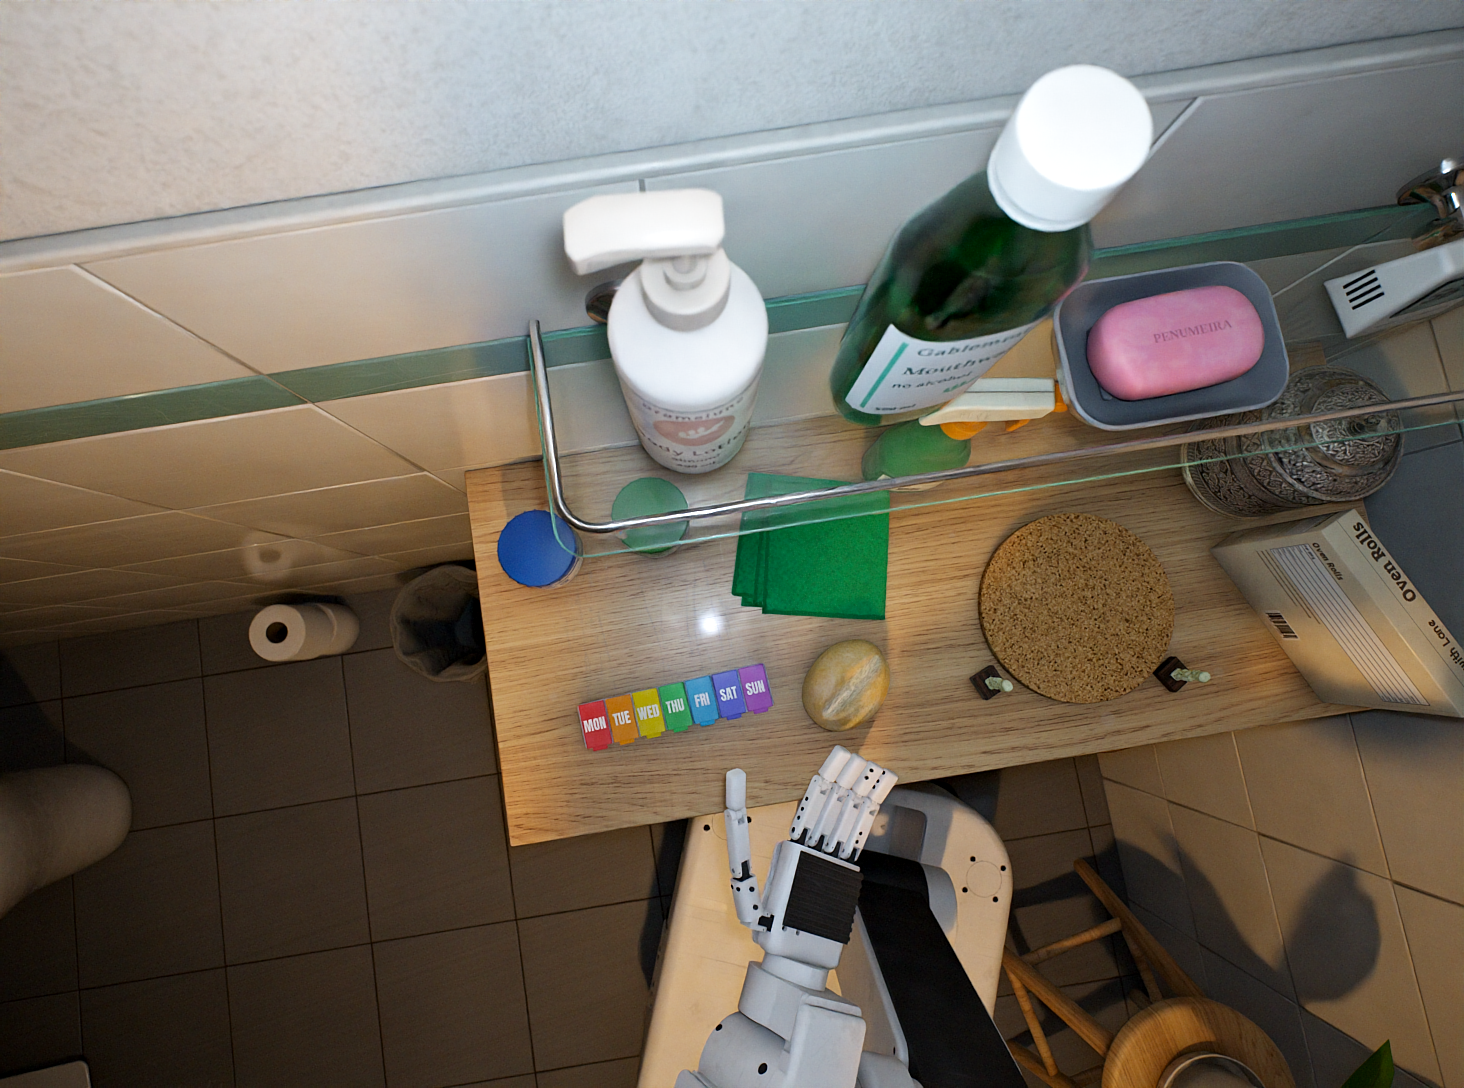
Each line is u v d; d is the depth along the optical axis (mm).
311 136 263
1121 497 692
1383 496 770
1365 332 400
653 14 234
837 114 294
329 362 424
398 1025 1394
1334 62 297
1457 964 770
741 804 525
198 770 1448
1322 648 628
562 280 373
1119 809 1391
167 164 265
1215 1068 942
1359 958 893
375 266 334
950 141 309
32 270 300
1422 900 798
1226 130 332
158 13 208
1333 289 401
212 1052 1389
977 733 667
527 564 633
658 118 281
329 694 1464
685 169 298
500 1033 1391
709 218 202
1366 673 601
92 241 290
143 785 1445
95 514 653
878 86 282
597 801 662
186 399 444
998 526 689
